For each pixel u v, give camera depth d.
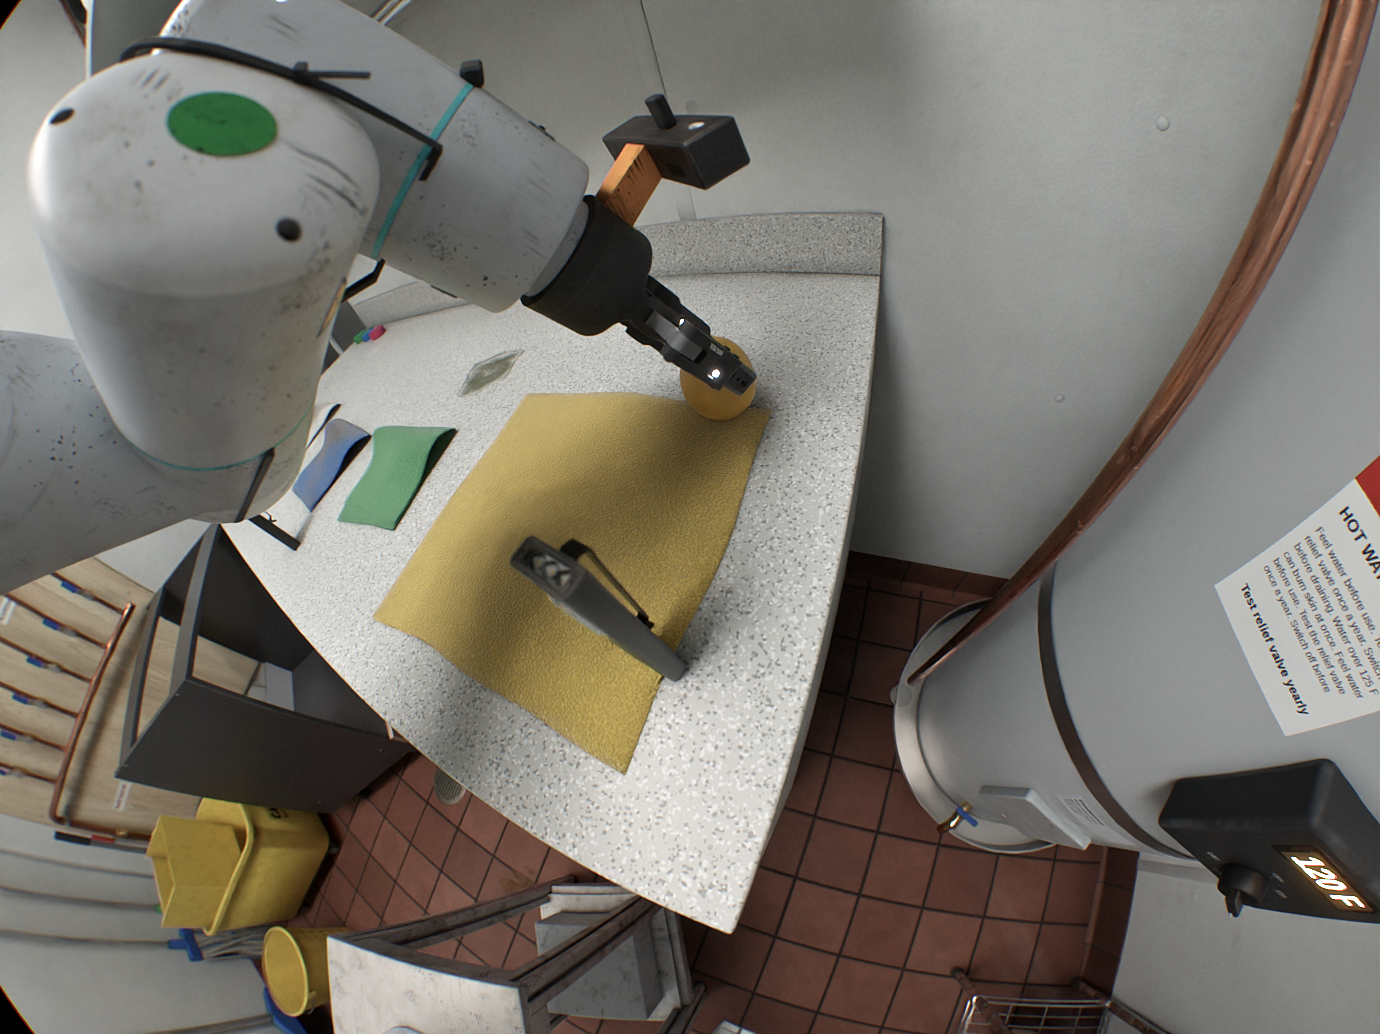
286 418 0.119
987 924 0.592
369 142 0.081
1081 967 0.445
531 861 0.872
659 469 0.347
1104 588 0.293
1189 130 0.175
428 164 0.110
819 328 0.421
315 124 0.063
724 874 0.177
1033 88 0.233
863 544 1.050
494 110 0.122
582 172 0.162
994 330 0.476
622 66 0.339
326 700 1.037
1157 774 0.206
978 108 0.274
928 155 0.337
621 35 0.307
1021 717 0.424
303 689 1.078
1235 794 0.121
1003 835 0.700
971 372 0.544
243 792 0.620
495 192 0.135
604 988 0.511
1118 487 0.222
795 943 0.675
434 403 0.520
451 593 0.318
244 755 0.593
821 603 0.256
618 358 0.464
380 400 0.589
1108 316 0.379
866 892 0.713
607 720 0.237
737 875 0.175
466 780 0.227
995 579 0.961
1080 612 0.328
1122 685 0.252
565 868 0.855
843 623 1.112
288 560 0.410
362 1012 0.216
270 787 0.683
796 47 0.286
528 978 0.277
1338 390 0.073
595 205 0.184
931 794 0.806
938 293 0.469
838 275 0.484
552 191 0.150
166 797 0.629
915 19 0.226
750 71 0.320
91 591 0.487
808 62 0.296
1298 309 0.091
